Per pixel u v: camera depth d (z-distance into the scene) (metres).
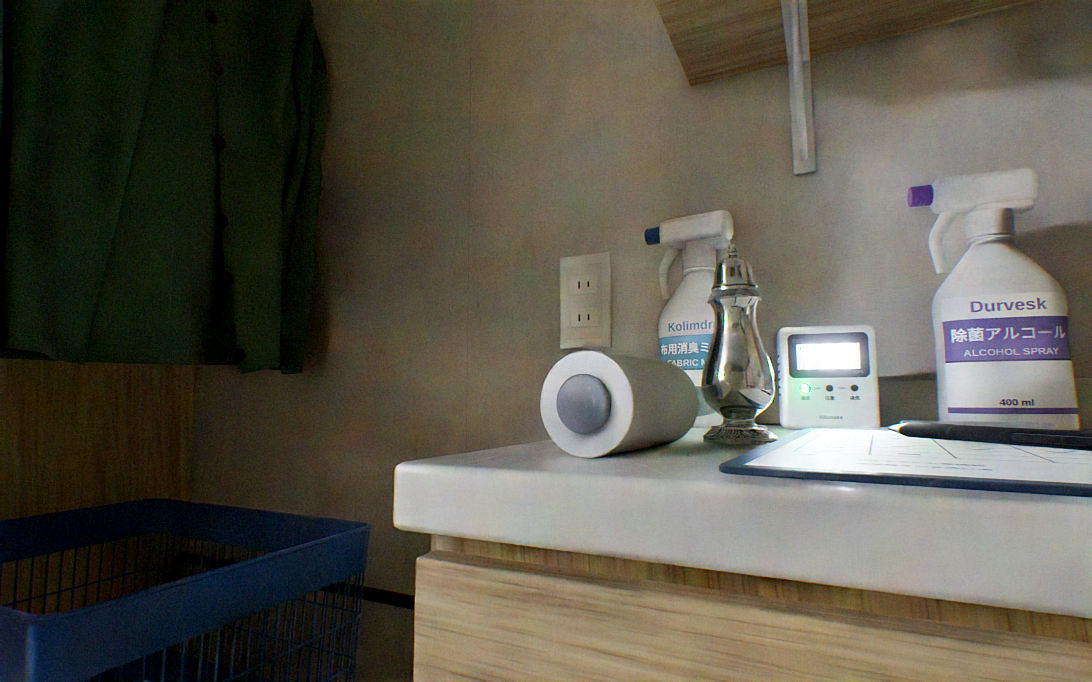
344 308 0.920
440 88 0.872
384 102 0.922
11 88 0.580
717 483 0.195
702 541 0.193
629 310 0.703
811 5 0.548
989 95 0.557
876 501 0.172
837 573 0.174
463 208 0.832
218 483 1.019
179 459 1.032
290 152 0.915
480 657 0.233
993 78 0.557
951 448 0.287
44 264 0.605
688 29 0.584
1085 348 0.508
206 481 1.034
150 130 0.693
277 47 0.873
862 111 0.607
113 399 0.942
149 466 0.986
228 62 0.793
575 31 0.774
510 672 0.226
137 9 0.682
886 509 0.170
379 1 0.949
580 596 0.216
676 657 0.199
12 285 0.566
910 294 0.571
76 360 0.642
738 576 0.206
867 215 0.595
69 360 0.633
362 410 0.883
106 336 0.667
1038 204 0.532
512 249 0.787
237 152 0.819
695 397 0.344
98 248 0.662
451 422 0.806
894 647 0.171
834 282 0.603
